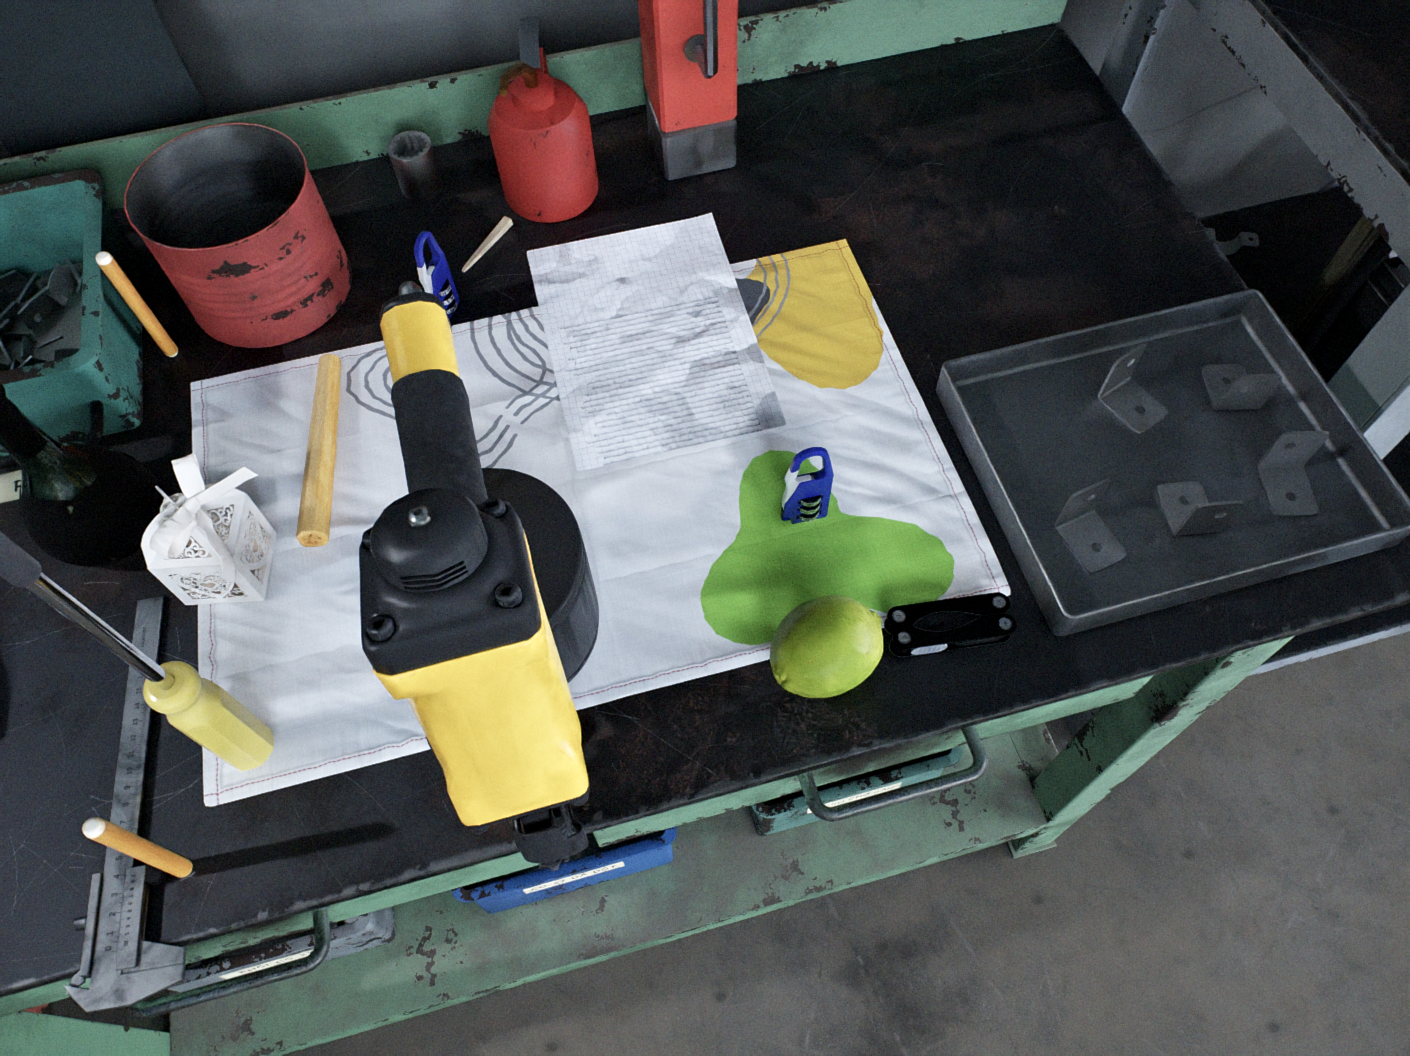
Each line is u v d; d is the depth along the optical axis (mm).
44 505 622
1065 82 891
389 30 913
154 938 561
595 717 618
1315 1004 1257
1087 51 1146
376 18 901
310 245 726
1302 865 1337
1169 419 712
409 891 710
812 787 704
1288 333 714
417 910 1177
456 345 759
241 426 727
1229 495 681
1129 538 667
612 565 667
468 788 465
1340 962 1280
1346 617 642
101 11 726
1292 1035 1241
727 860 1198
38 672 639
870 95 887
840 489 693
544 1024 1262
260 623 652
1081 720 1388
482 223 821
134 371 734
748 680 628
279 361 756
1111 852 1350
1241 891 1323
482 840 584
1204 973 1277
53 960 557
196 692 522
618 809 591
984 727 752
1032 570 642
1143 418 710
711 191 834
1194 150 1332
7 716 625
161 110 798
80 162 794
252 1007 1131
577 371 745
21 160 780
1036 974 1279
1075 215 813
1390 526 665
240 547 628
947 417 721
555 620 551
